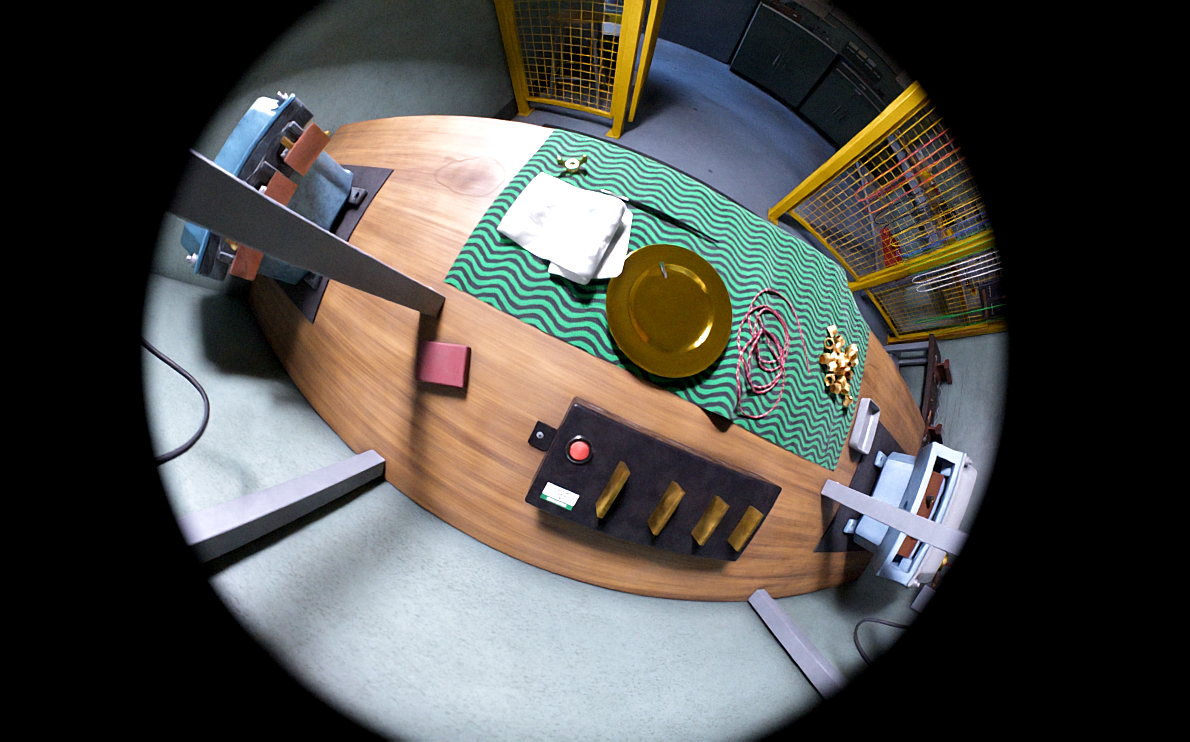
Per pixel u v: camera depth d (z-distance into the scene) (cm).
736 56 96.1
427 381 27.3
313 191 20.9
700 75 116.5
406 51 31.7
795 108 117.1
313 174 19.0
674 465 22.7
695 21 83.2
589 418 23.1
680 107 111.7
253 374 20.4
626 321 27.7
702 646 15.7
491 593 19.6
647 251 28.1
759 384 28.4
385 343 29.2
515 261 29.6
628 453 22.8
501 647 12.5
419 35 29.0
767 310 28.7
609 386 28.7
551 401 28.6
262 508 7.3
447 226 30.3
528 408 28.6
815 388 28.2
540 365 28.9
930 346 47.5
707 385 28.4
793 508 27.0
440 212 30.4
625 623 20.3
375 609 9.7
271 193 9.6
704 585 26.3
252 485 9.0
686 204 30.1
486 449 28.3
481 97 80.0
